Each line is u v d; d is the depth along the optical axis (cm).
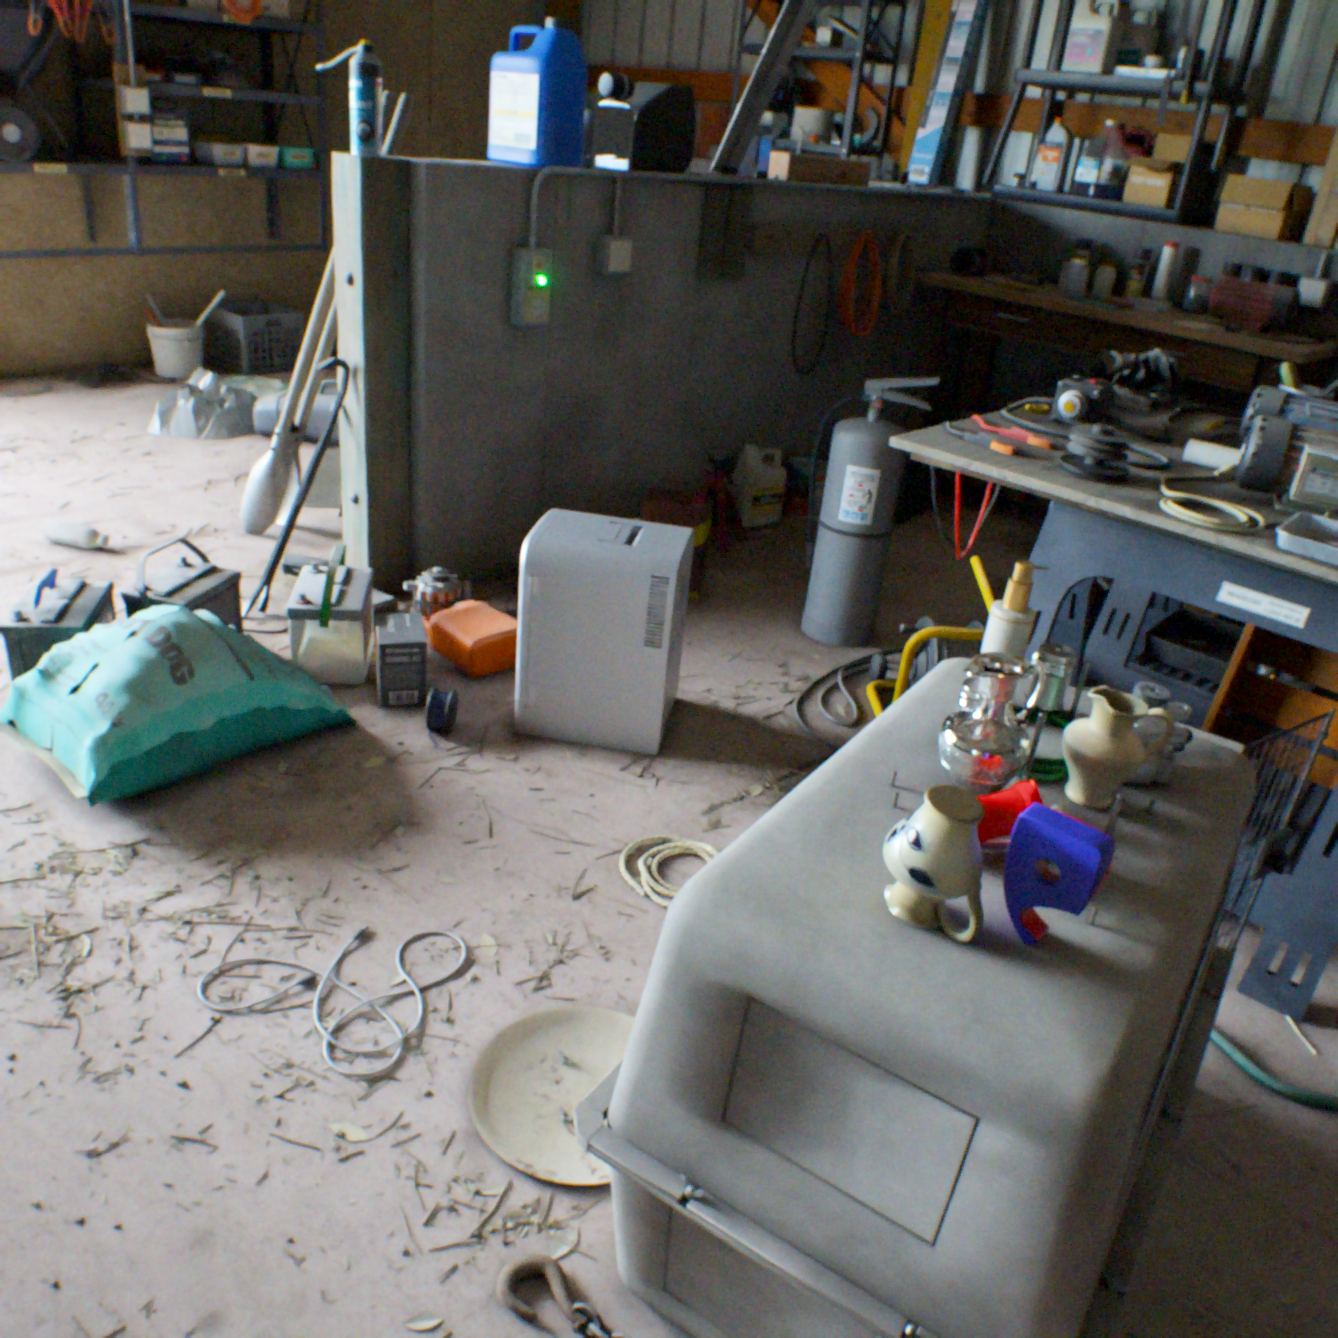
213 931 182.6
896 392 285.4
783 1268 105.7
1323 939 185.4
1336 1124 167.3
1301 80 395.7
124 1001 166.6
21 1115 146.0
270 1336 123.3
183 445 418.3
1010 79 470.9
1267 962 190.8
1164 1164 120.9
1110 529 206.6
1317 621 185.8
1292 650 238.3
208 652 216.9
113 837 202.0
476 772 233.9
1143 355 267.5
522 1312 128.0
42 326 486.1
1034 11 420.9
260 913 187.8
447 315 283.6
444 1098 156.8
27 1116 146.0
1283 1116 168.0
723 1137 109.4
